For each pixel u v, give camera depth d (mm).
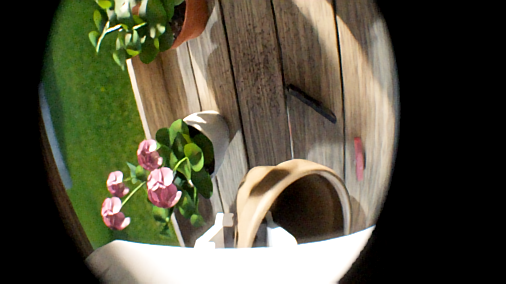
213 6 343
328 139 306
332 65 274
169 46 272
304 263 74
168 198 164
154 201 166
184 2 275
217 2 337
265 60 325
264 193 119
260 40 320
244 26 326
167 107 458
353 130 282
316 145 319
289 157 350
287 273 71
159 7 221
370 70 247
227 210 468
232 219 130
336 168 311
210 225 519
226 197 458
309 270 69
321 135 310
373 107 257
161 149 263
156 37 229
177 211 451
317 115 305
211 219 509
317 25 270
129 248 95
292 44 296
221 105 393
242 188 182
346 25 249
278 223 198
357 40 247
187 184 327
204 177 268
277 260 79
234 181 431
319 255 75
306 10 272
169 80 446
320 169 122
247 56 339
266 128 358
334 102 287
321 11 262
